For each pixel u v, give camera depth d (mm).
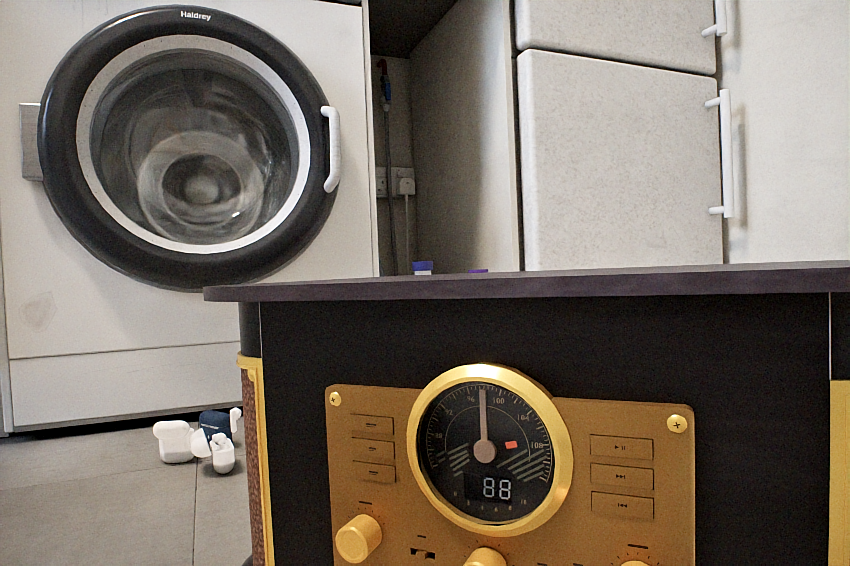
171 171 1231
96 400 816
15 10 764
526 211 1106
